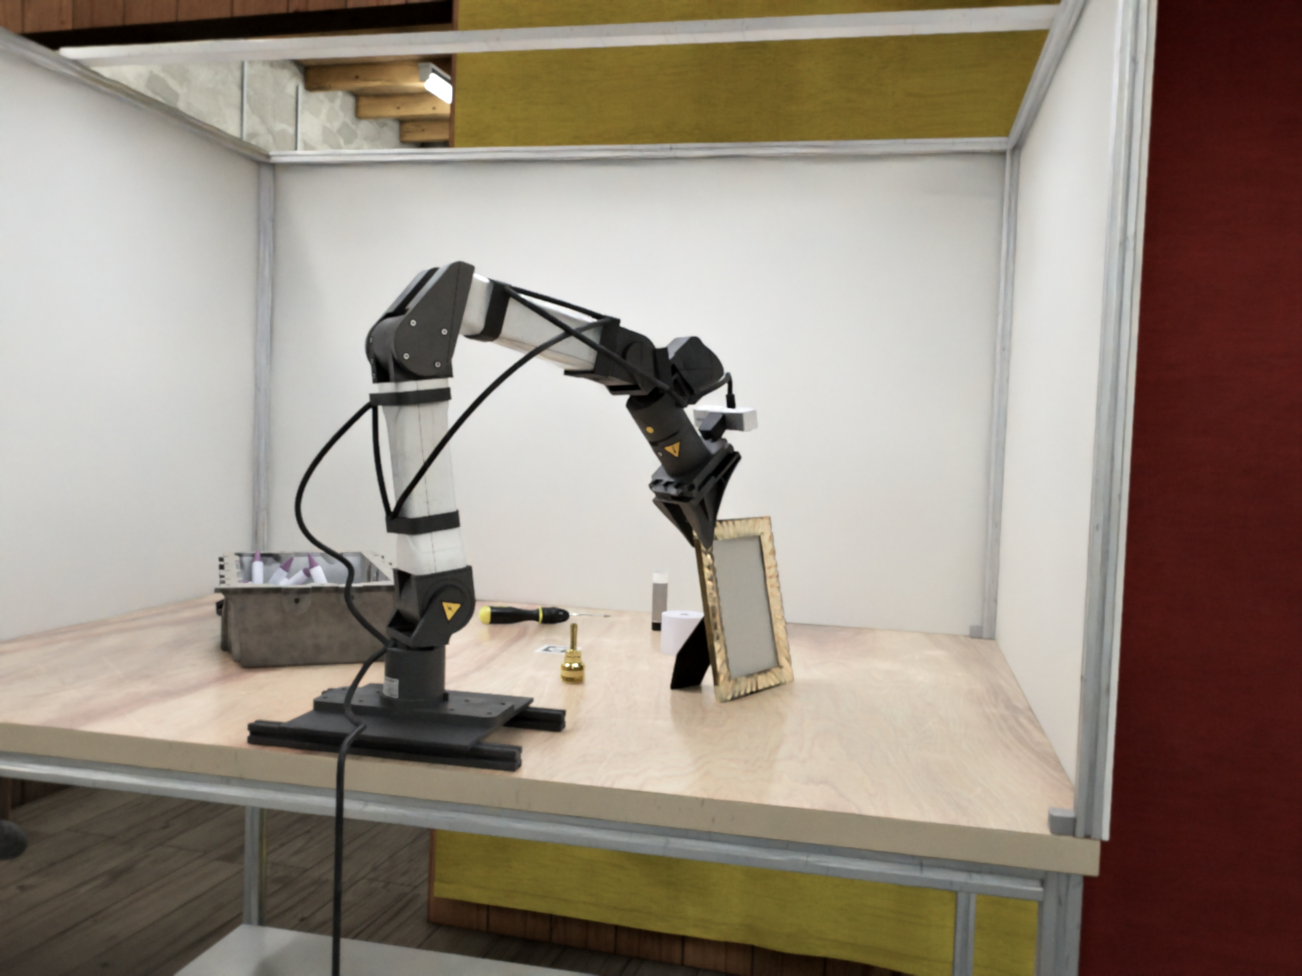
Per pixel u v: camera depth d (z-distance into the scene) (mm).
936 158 1837
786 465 1910
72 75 1585
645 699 1331
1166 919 2147
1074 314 1170
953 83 2202
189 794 1104
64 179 1599
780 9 2298
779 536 1918
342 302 2078
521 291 1133
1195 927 2136
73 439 1641
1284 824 2088
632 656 1583
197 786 1109
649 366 1225
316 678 1377
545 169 1983
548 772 1035
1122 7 882
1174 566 2125
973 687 1463
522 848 2525
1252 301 2072
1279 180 2056
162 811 3345
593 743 1136
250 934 2083
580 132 2426
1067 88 1298
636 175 1948
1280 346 2063
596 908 2471
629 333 1216
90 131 1646
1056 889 928
